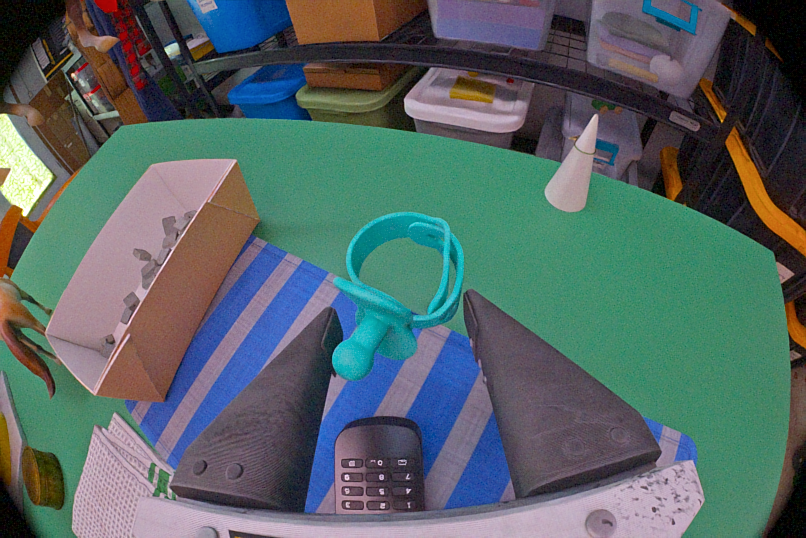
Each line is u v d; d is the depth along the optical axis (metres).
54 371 0.229
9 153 1.393
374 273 0.241
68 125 2.045
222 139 0.382
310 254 0.258
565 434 0.061
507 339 0.094
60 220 0.388
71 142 2.160
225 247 0.243
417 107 0.878
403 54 0.735
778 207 0.367
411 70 1.028
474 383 0.190
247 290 0.245
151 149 0.421
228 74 1.392
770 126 0.335
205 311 0.237
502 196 0.266
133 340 0.165
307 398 0.089
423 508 0.141
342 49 0.781
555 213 0.251
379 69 0.893
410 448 0.156
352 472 0.155
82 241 0.332
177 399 0.203
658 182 1.050
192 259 0.206
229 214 0.236
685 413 0.158
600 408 0.065
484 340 0.099
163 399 0.201
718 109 0.559
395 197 0.279
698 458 0.140
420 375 0.197
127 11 0.695
